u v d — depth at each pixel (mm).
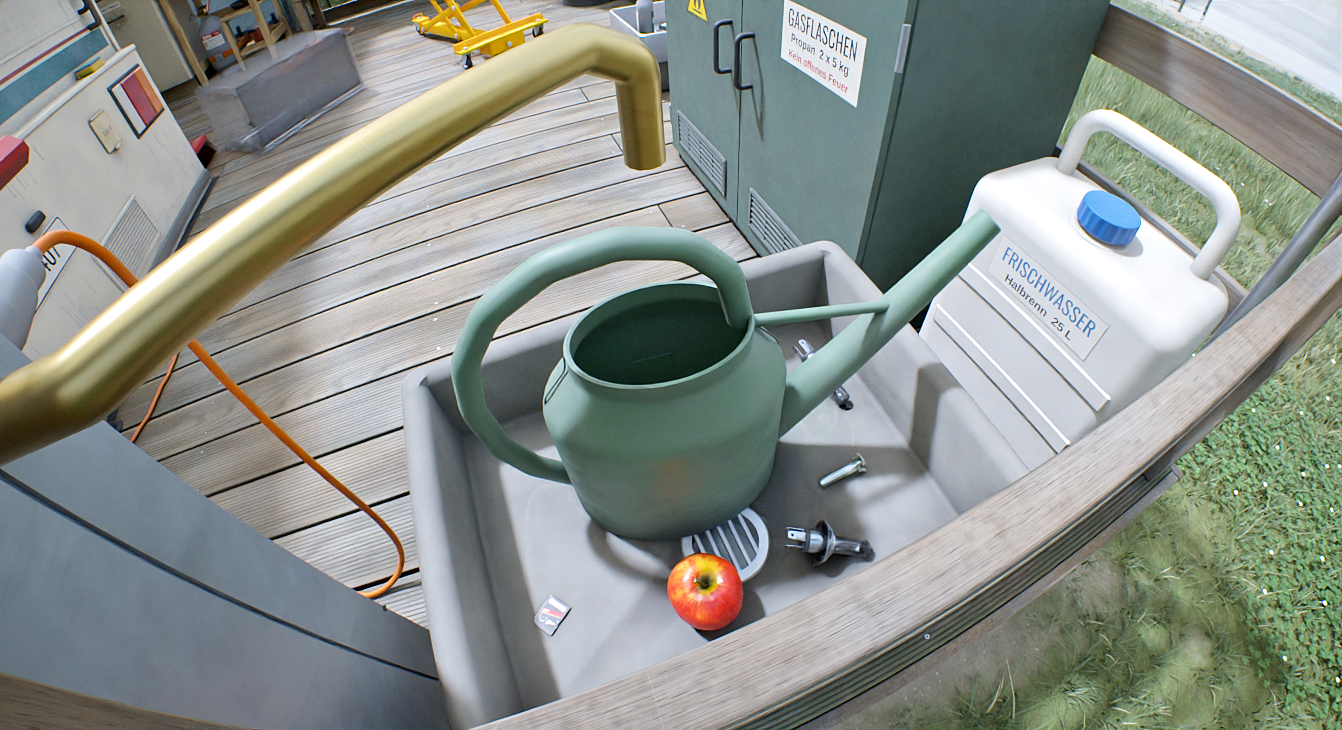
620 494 432
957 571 138
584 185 1450
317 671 267
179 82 2521
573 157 1553
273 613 250
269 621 244
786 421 505
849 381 629
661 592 479
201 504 224
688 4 1059
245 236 111
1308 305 204
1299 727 803
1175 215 2260
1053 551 762
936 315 774
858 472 553
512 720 116
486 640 396
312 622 286
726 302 378
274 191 118
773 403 418
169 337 101
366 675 320
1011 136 758
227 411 978
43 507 127
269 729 203
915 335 528
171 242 1376
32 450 84
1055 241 541
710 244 341
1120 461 156
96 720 78
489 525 522
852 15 618
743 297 376
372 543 802
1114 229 490
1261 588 1041
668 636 452
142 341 95
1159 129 2942
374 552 792
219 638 199
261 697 209
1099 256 506
